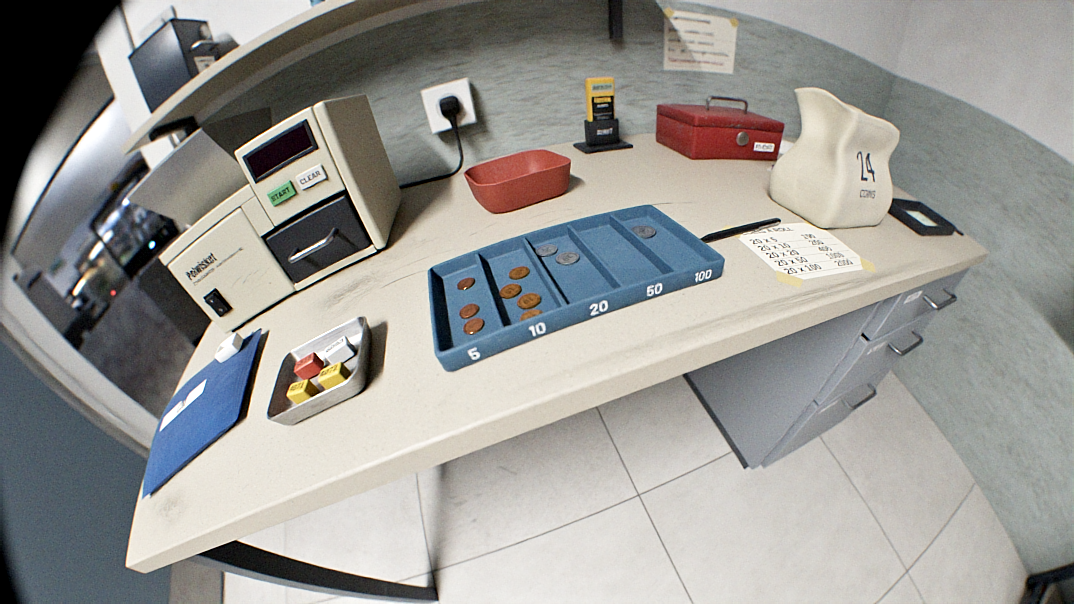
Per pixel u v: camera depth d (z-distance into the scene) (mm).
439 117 414
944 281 410
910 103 598
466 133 487
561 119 540
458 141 453
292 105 271
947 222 400
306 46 208
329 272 306
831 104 249
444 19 294
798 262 289
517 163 409
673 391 1128
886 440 986
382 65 311
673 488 932
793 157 324
